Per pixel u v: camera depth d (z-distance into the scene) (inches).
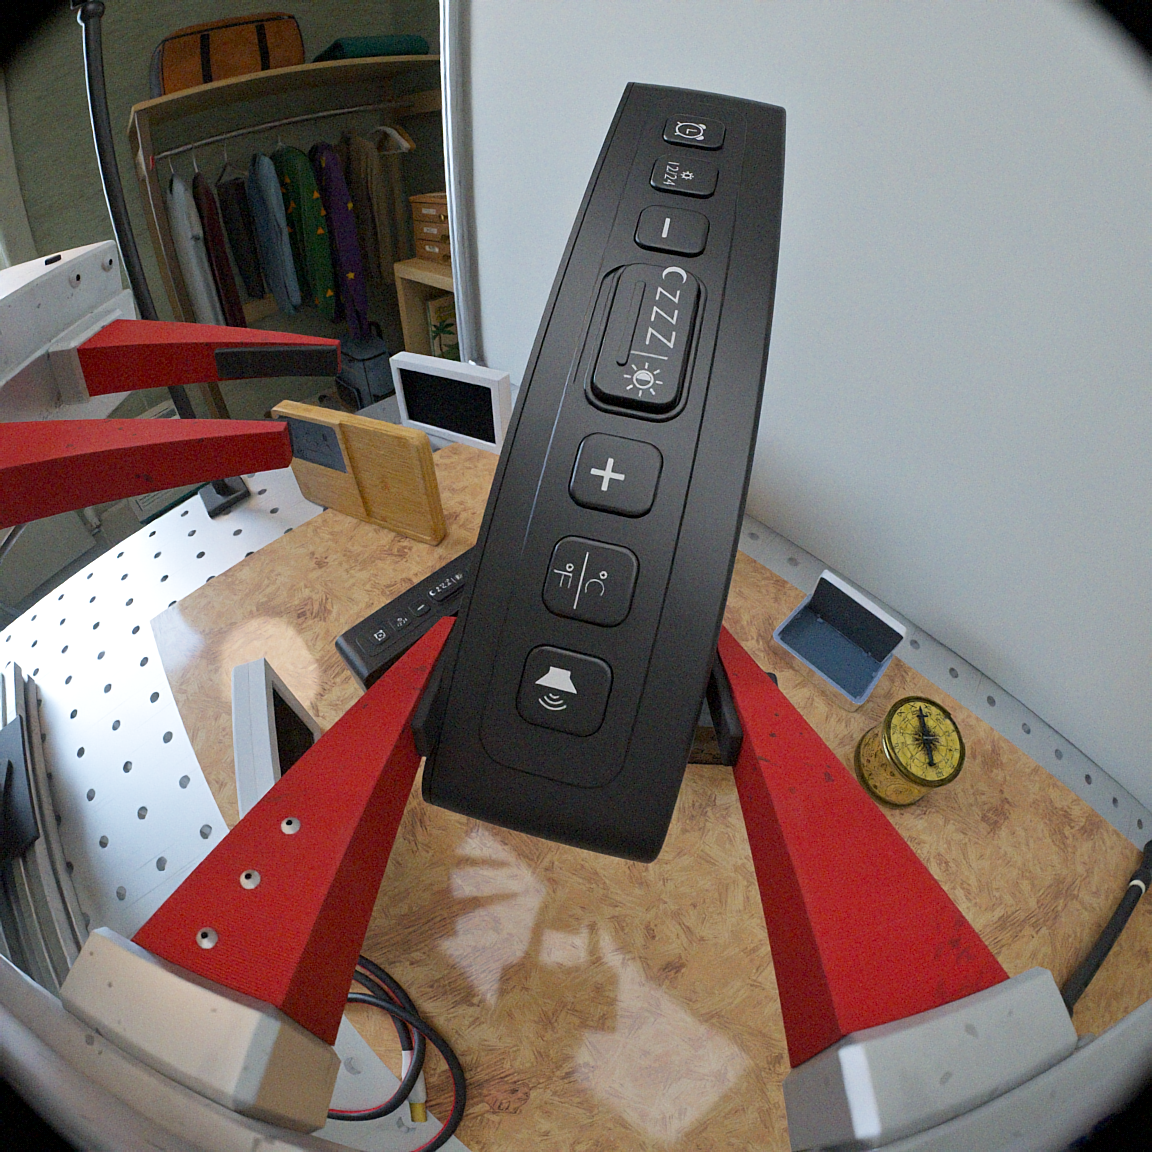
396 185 57.69
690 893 11.53
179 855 10.83
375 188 45.28
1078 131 5.38
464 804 3.21
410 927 10.62
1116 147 4.80
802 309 14.84
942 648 16.91
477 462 23.39
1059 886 10.06
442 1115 7.26
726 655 3.54
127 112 26.97
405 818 12.64
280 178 40.91
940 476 14.24
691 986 9.84
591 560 3.21
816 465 17.78
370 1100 7.29
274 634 16.46
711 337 3.35
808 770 2.46
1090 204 6.39
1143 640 10.14
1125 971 7.01
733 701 3.14
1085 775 12.75
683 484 3.25
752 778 2.63
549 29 13.38
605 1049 8.75
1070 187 6.56
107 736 12.89
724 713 3.06
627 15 11.36
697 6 9.84
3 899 7.02
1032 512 12.17
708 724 12.05
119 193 10.38
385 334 74.60
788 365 16.43
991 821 12.11
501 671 3.22
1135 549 9.61
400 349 78.40
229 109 36.14
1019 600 13.72
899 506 15.98
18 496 2.27
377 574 18.57
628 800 3.09
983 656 15.76
